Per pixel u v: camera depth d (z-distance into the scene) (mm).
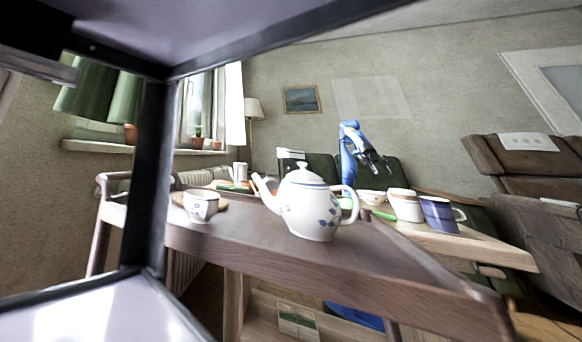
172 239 334
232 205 570
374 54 2550
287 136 2626
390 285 203
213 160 1872
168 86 443
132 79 621
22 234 471
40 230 510
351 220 354
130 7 270
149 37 341
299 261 249
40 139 559
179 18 283
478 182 1633
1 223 438
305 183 400
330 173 2074
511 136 1309
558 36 1760
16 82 541
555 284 897
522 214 1039
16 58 246
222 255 292
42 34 276
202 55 380
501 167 1246
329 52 2850
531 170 1193
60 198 578
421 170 1859
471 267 470
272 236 366
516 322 870
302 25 239
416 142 1973
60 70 274
